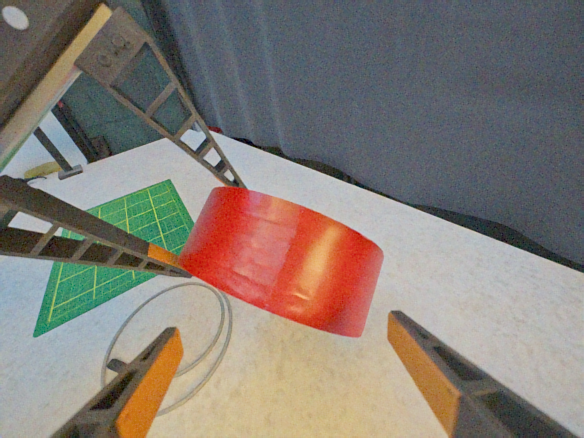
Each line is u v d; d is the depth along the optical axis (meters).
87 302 0.283
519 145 0.240
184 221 0.391
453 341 0.198
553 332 0.192
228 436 0.170
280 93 0.456
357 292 0.107
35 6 0.070
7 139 0.089
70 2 0.073
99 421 0.051
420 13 0.235
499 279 0.236
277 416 0.175
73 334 0.254
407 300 0.232
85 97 1.249
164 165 0.612
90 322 0.263
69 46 0.086
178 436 0.173
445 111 0.261
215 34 0.538
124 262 0.131
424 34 0.240
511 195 0.270
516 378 0.172
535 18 0.188
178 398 0.193
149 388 0.063
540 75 0.203
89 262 0.119
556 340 0.188
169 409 0.184
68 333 0.255
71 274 0.327
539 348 0.185
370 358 0.197
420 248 0.281
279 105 0.477
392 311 0.084
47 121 1.136
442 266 0.257
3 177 0.101
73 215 0.114
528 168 0.246
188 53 0.699
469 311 0.215
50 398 0.206
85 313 0.273
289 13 0.362
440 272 0.251
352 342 0.209
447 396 0.055
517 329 0.198
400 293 0.239
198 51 0.641
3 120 0.085
